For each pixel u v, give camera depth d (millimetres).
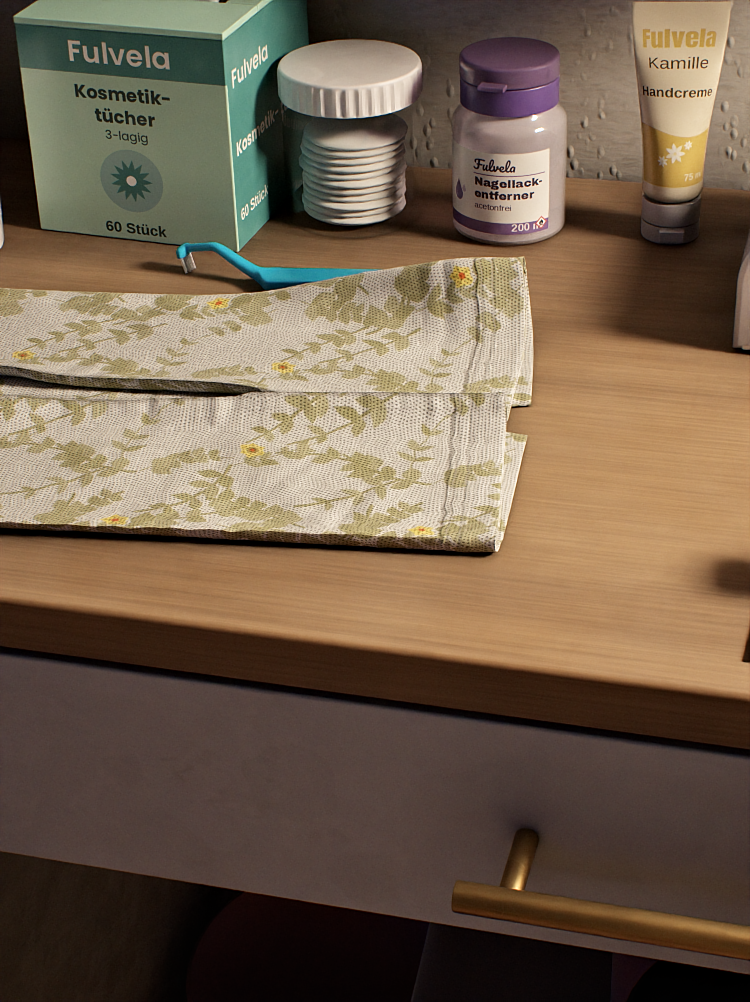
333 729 754
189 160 1009
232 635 740
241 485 817
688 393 883
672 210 1008
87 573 773
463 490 809
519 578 761
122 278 1006
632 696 706
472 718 734
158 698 769
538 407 876
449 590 755
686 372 900
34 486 823
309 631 735
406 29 1096
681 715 705
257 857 800
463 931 1025
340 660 733
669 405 874
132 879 1196
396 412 854
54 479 827
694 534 783
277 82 1045
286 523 788
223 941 1320
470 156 1004
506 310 921
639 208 1061
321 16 1105
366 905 798
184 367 910
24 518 796
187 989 1254
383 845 778
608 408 873
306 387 887
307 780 771
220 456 838
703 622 732
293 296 958
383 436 848
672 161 995
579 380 896
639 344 925
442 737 742
